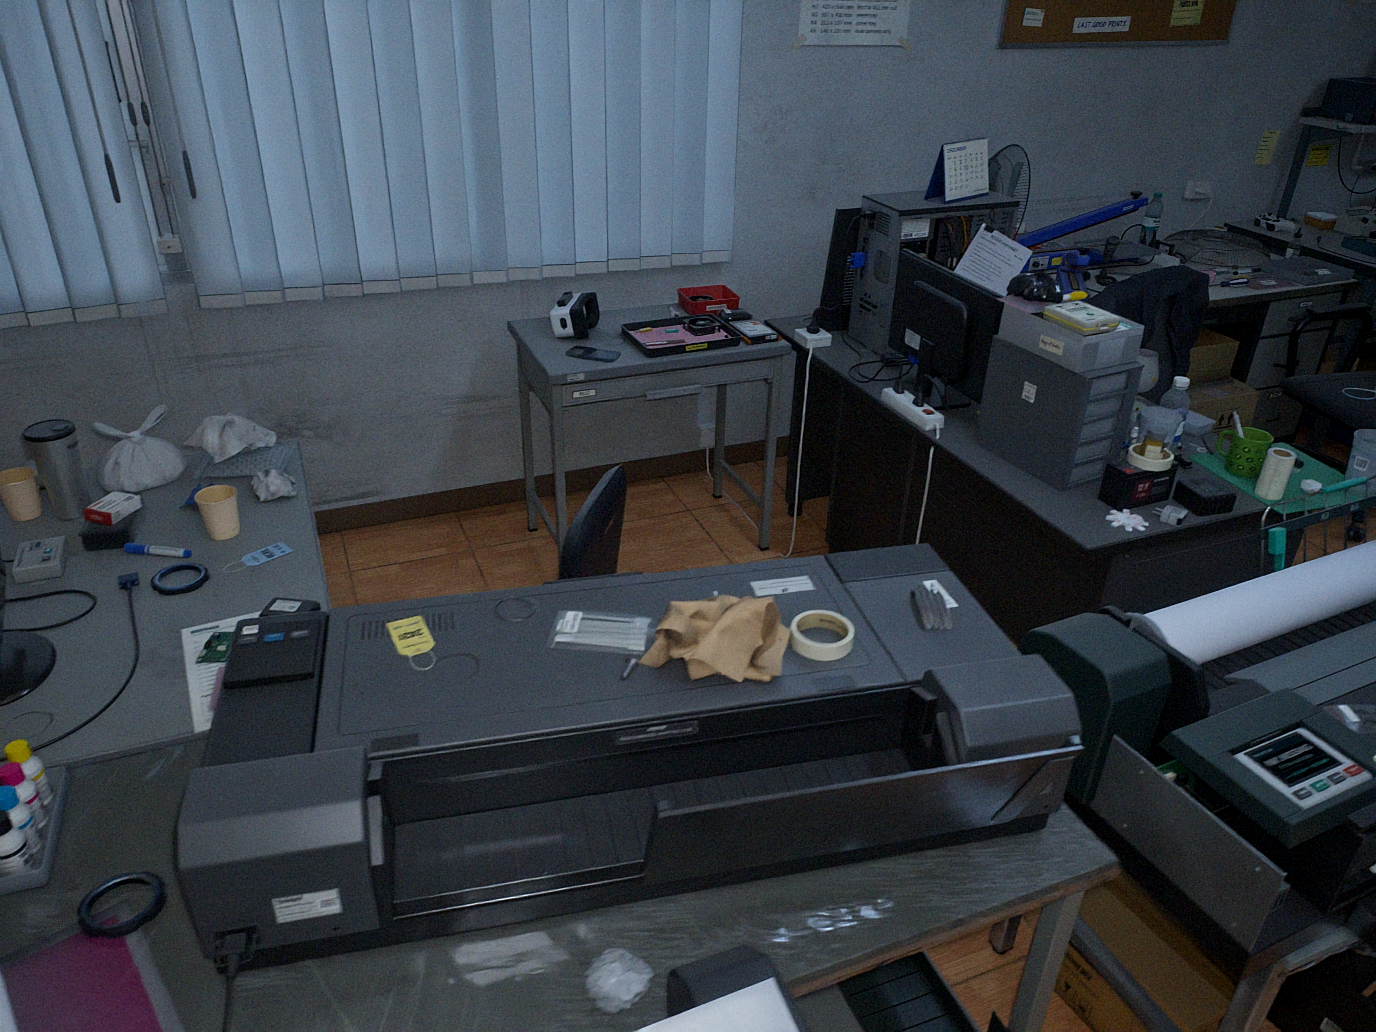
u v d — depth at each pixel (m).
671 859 1.194
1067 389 2.256
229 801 1.142
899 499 2.988
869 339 3.099
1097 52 3.835
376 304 3.257
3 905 1.298
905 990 1.818
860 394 2.854
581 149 3.208
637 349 3.073
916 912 1.321
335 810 1.142
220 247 2.939
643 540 3.563
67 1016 1.169
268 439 2.342
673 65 3.175
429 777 1.293
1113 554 2.159
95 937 1.252
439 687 1.370
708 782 1.397
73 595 1.893
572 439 3.757
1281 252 4.247
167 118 2.749
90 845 1.385
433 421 3.517
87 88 2.646
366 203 3.041
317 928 1.186
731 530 3.636
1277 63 4.185
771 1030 0.954
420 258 3.171
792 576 1.627
